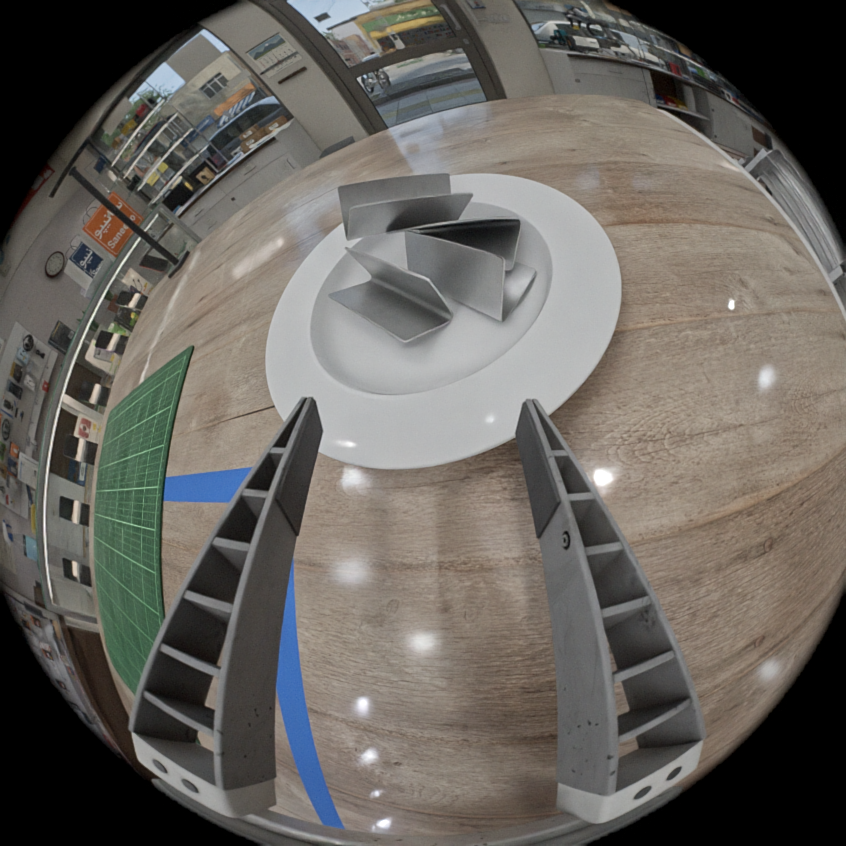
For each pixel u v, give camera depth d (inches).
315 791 4.15
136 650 8.90
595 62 28.95
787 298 4.18
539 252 6.84
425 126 14.54
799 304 3.85
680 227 6.43
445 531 6.36
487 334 7.34
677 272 6.14
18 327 27.39
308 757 4.93
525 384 5.36
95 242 22.98
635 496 5.19
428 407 5.96
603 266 5.49
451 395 5.90
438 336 7.82
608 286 5.31
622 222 7.25
